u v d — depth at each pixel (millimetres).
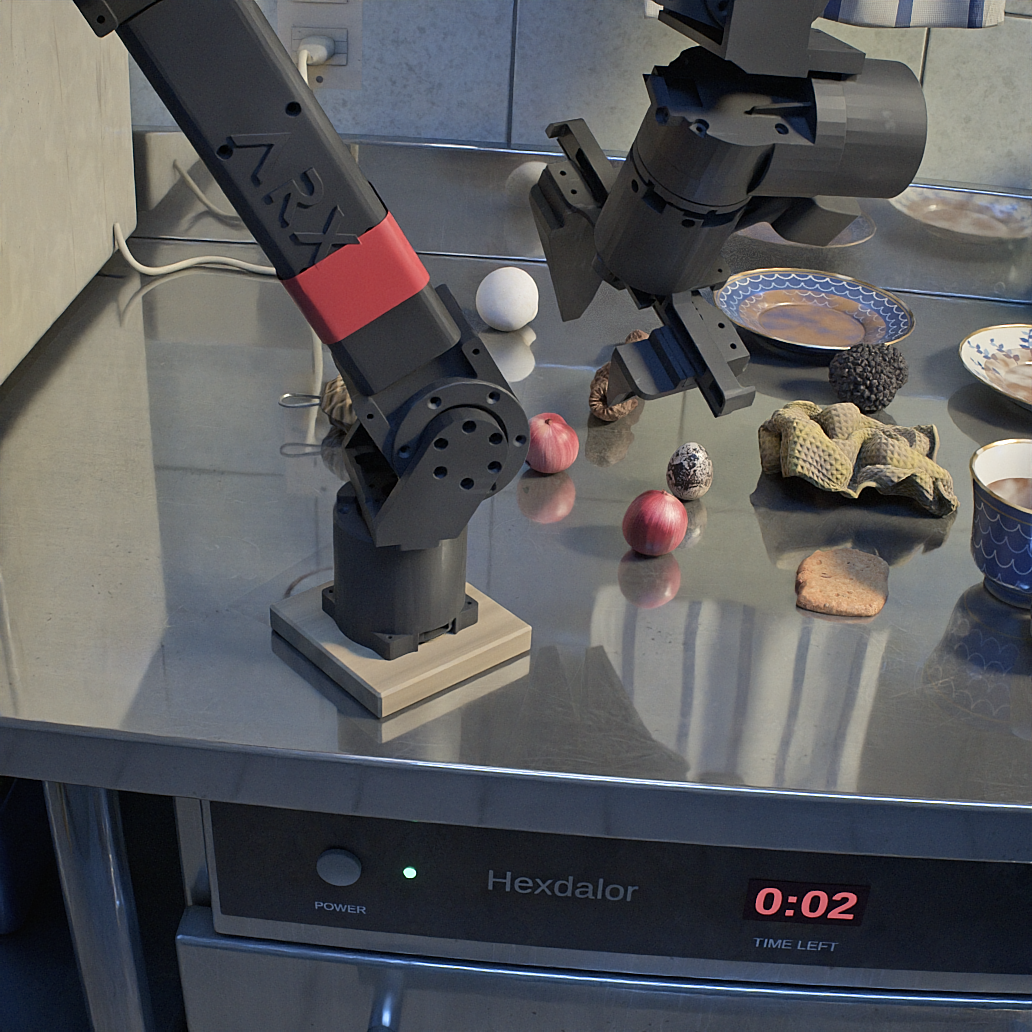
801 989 754
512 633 695
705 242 649
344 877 724
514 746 647
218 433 883
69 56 940
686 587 762
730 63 613
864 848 639
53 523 787
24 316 913
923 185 1092
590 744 650
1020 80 1066
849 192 634
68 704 654
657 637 723
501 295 1011
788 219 687
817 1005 753
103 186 1040
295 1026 792
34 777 656
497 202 1126
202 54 524
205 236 1157
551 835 704
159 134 1117
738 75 610
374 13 1082
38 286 932
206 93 532
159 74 524
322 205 567
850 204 704
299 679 680
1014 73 1064
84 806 707
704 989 754
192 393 928
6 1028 861
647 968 750
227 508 809
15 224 882
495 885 724
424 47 1093
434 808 645
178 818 762
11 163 865
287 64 537
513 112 1113
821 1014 757
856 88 607
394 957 763
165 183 1137
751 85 610
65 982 898
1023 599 754
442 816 647
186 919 777
